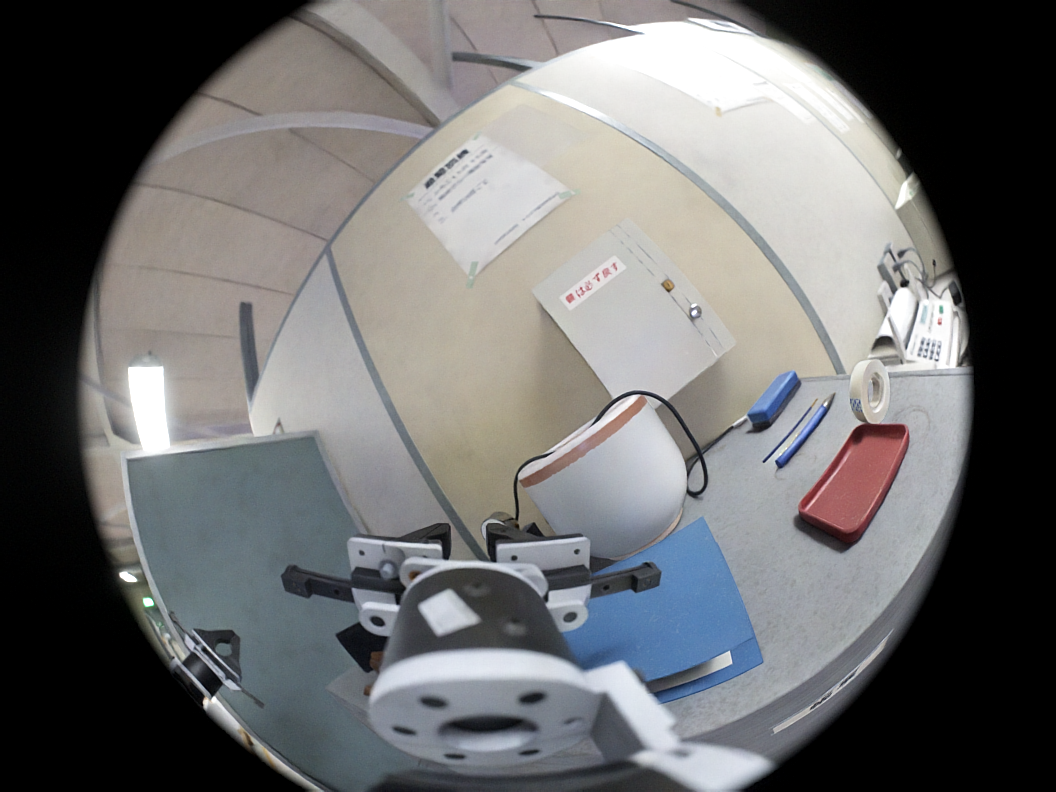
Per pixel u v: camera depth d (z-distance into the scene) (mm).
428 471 619
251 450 501
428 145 628
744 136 333
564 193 498
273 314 1590
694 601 121
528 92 515
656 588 160
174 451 264
